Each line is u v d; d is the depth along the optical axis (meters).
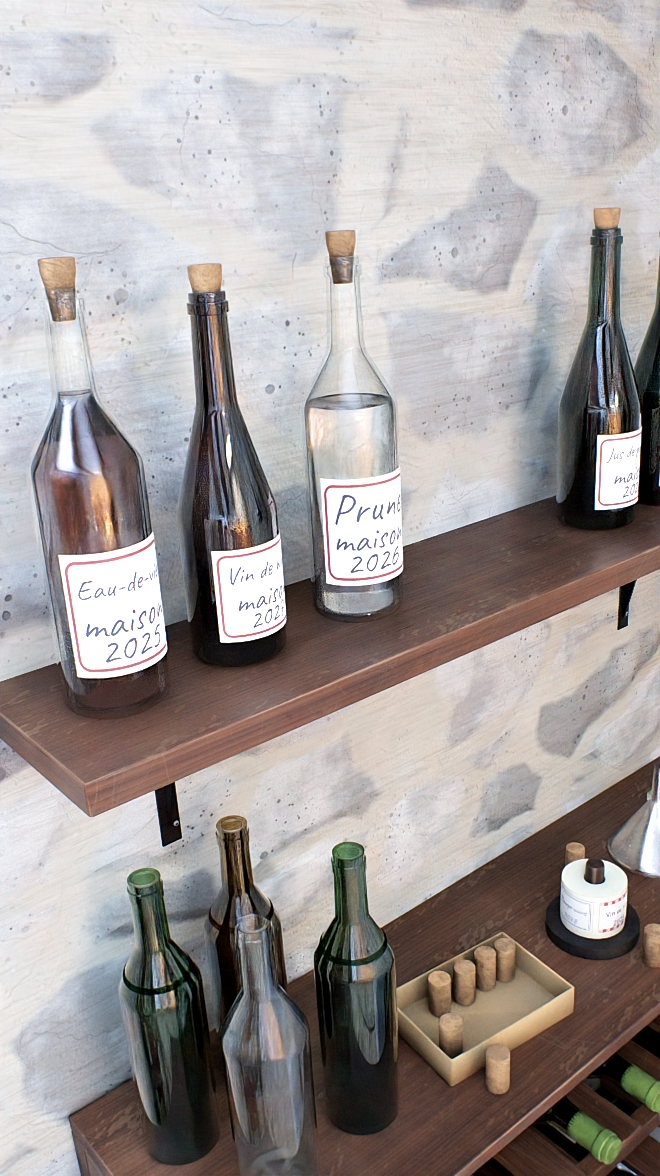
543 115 1.083
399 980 1.168
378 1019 1.115
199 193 0.854
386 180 0.974
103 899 0.978
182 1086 1.043
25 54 0.738
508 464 1.189
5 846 0.895
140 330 0.853
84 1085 1.021
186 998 1.080
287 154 0.898
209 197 0.861
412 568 1.047
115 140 0.797
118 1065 1.043
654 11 1.153
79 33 0.758
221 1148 0.972
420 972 1.179
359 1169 0.943
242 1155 0.964
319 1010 1.132
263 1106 1.015
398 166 0.979
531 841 1.400
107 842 0.964
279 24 0.861
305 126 0.902
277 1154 0.963
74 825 0.936
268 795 1.081
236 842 1.069
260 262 0.909
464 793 1.296
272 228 0.908
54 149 0.769
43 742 0.752
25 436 0.813
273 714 0.787
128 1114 1.014
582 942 1.187
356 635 0.900
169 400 0.887
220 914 1.080
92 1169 0.999
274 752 1.071
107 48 0.774
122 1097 1.034
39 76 0.748
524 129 1.071
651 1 1.145
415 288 1.031
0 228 0.759
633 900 1.274
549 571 1.019
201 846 1.040
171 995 1.065
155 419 0.883
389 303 1.015
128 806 0.969
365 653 0.865
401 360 1.044
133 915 1.006
